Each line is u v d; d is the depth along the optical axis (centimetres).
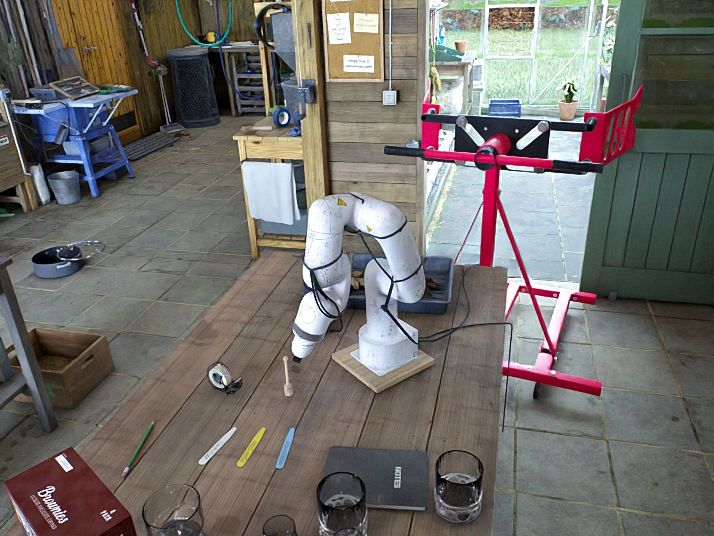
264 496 118.6
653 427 247.0
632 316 325.7
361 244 374.3
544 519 207.7
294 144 366.2
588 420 252.3
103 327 335.6
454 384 148.6
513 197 501.8
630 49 286.4
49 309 356.7
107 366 292.8
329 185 362.2
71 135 529.1
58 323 341.5
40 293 376.0
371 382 148.0
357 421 137.6
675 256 325.1
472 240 424.6
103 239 452.4
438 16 758.8
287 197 371.8
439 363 156.9
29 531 84.4
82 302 363.0
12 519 216.1
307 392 147.9
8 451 248.2
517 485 221.9
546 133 231.8
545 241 418.5
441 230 443.2
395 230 125.7
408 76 322.7
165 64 780.8
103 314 349.0
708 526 202.7
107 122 562.0
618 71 291.7
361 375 150.8
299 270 209.9
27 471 88.2
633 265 332.9
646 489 217.9
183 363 161.2
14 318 232.6
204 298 362.1
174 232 460.1
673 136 298.4
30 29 558.6
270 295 194.1
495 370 153.2
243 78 847.4
